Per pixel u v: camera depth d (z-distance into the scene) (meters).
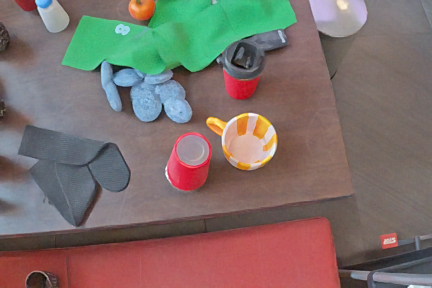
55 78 0.900
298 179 0.835
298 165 0.843
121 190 0.828
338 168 0.841
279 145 0.855
